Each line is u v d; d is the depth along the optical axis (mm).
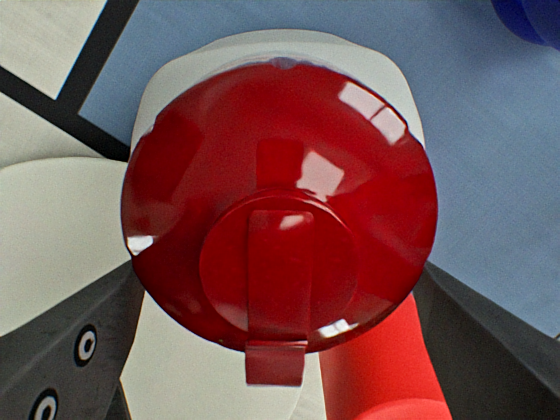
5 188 273
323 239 88
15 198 276
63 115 286
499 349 86
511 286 332
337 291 92
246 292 92
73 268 315
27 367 78
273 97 94
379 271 106
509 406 84
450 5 264
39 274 315
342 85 96
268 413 337
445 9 265
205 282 91
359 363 191
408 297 240
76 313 95
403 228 103
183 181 98
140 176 102
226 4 264
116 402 186
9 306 323
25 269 312
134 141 130
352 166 96
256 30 269
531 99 284
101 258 311
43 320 92
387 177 99
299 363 99
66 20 267
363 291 107
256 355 98
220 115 95
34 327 89
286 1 263
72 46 272
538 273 328
